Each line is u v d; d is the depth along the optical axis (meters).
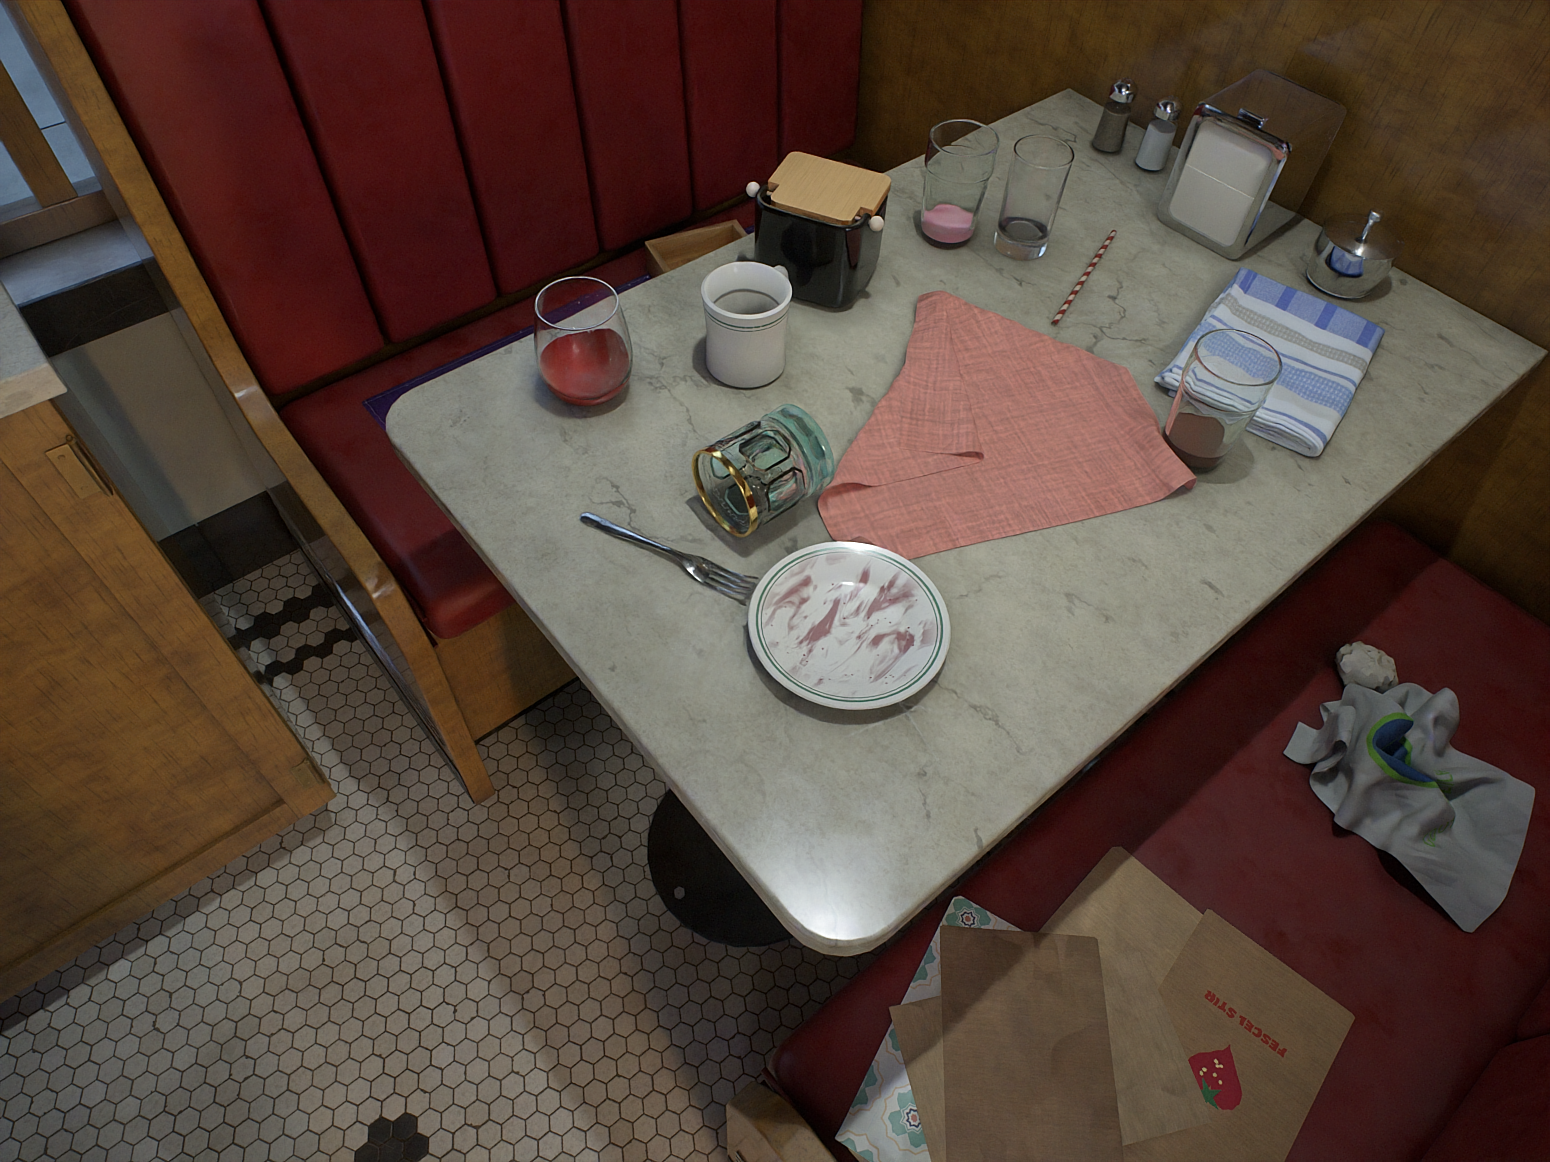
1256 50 1.181
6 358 0.782
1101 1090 0.900
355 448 1.329
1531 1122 0.770
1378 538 1.307
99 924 1.279
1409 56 1.064
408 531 1.250
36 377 0.782
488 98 1.290
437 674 1.260
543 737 1.606
